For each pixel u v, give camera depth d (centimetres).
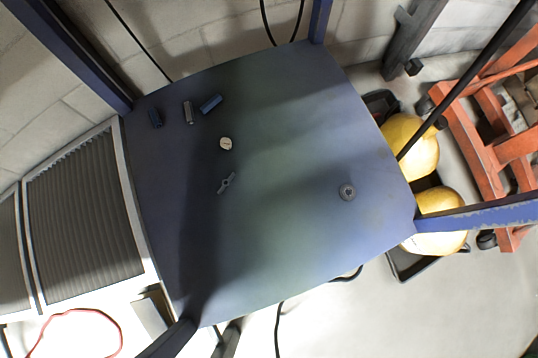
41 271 47.0
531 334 51.3
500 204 15.1
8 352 42.9
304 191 32.6
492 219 16.3
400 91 79.4
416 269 61.0
